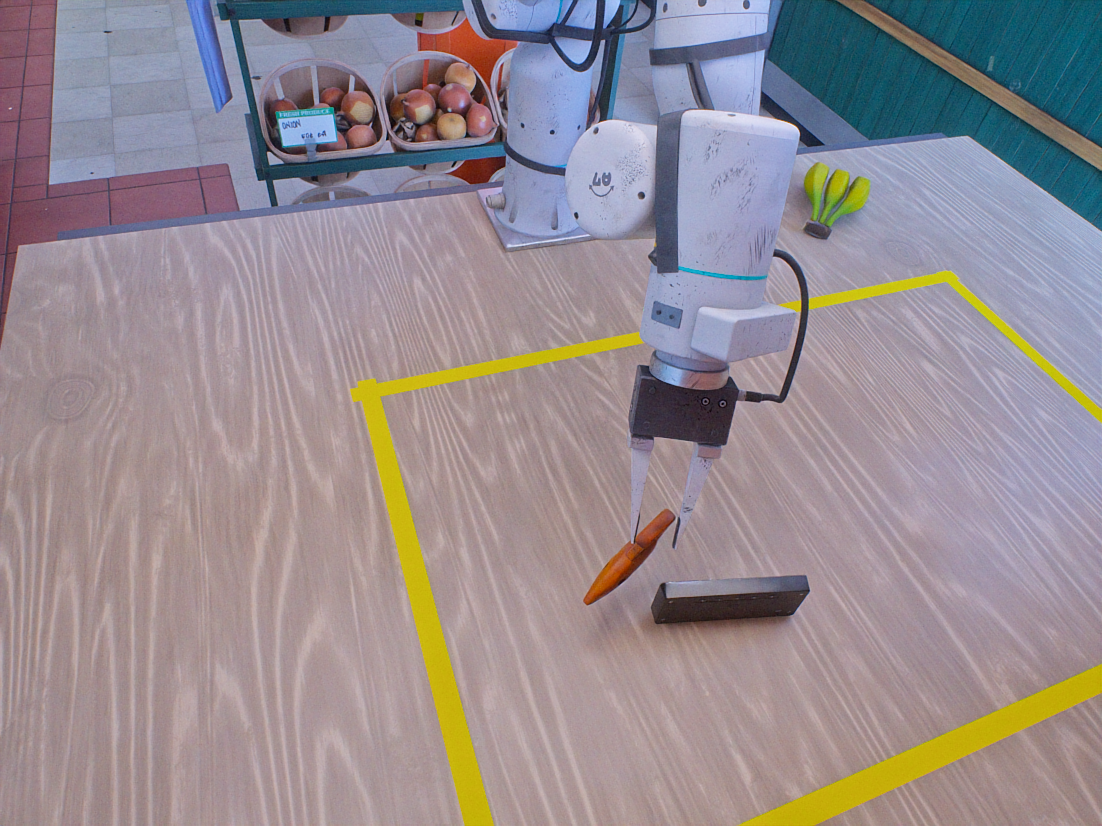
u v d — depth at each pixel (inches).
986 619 32.42
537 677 28.75
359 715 27.14
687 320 23.18
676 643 30.27
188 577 30.15
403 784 25.71
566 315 43.65
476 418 37.51
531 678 28.70
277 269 43.97
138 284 41.90
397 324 41.71
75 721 26.03
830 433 39.20
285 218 47.51
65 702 26.42
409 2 68.36
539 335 42.23
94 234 44.75
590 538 33.31
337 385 38.12
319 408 36.95
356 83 80.69
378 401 37.63
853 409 40.61
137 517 31.79
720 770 27.04
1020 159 94.74
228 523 32.03
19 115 115.60
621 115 135.85
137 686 27.05
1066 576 34.39
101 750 25.48
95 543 30.77
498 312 43.24
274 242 45.70
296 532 32.06
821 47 123.37
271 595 29.98
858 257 50.84
